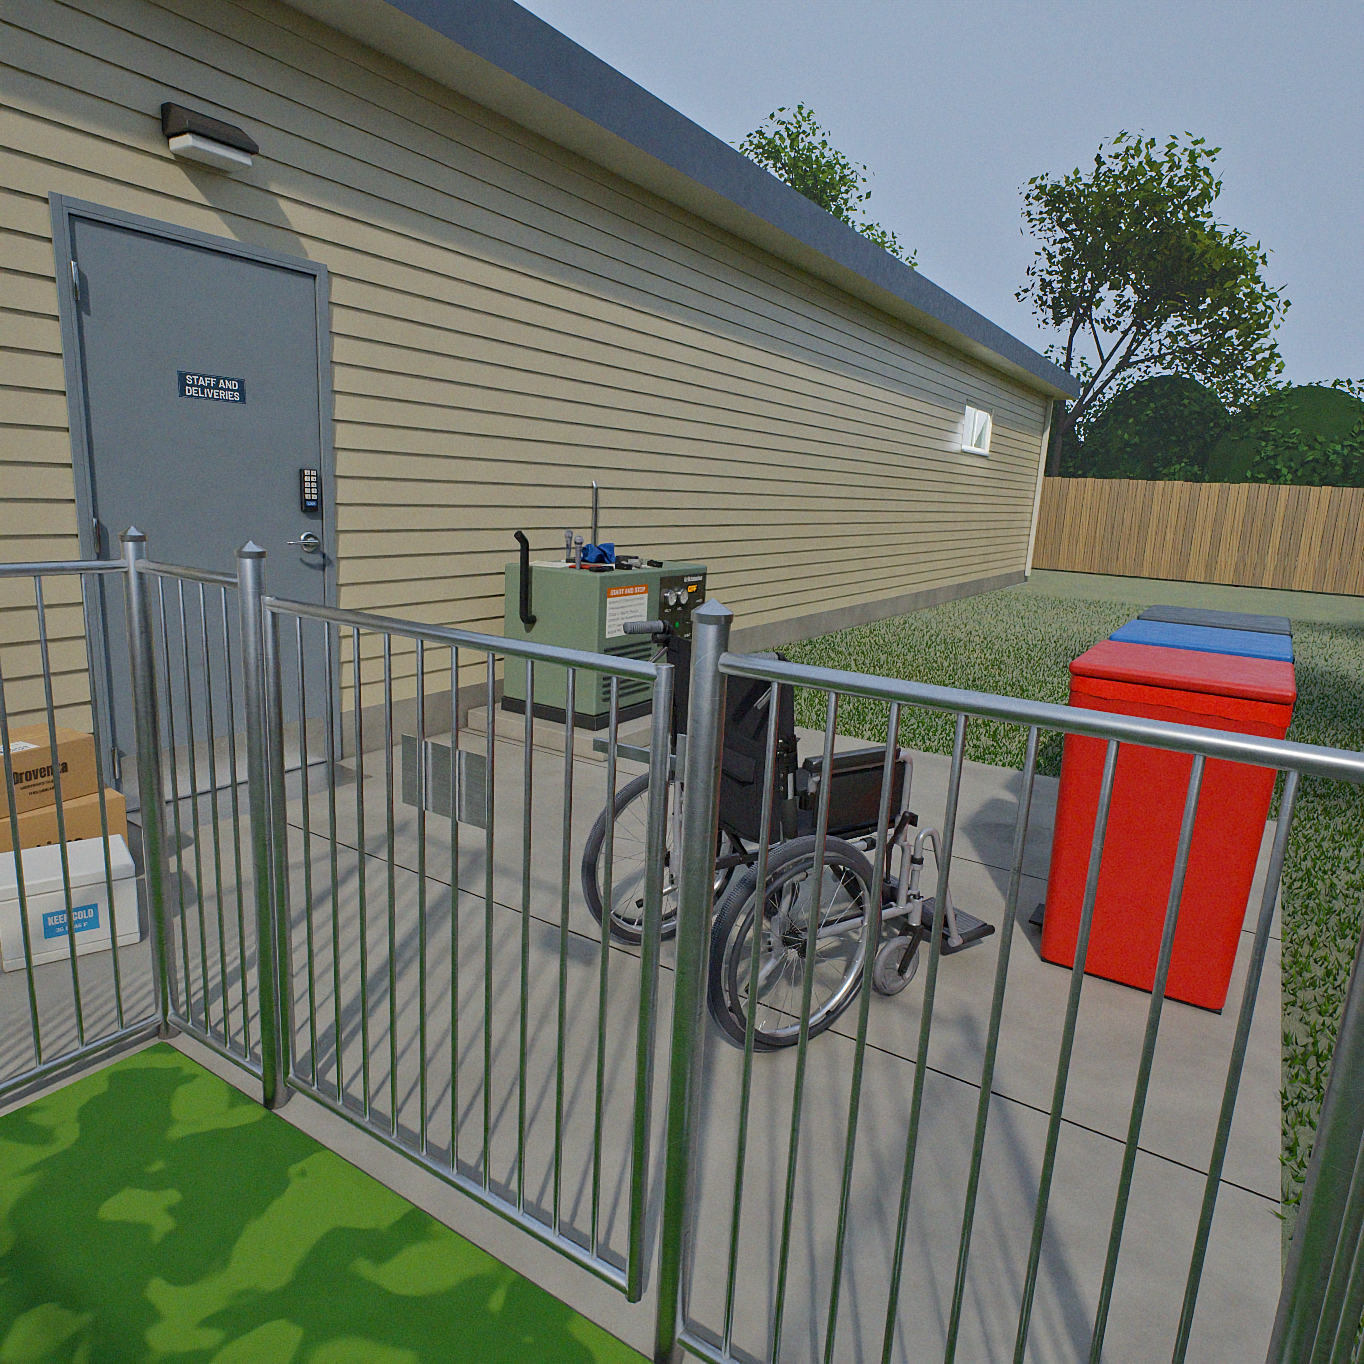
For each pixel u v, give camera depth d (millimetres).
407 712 4443
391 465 4144
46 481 3005
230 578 1694
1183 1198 1767
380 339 3986
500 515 4772
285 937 1785
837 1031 2254
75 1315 1400
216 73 3257
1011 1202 1734
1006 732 5247
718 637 1141
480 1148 1802
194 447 3385
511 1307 1448
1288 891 3229
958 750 1007
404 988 2345
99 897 2420
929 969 1064
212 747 1833
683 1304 1356
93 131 2960
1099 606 12152
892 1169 1802
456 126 4156
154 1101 1872
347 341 3861
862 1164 1812
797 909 2899
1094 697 2440
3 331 2843
